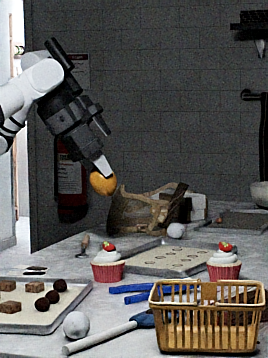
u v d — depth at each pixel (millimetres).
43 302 1474
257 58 4012
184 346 1254
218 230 2180
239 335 1338
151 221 2324
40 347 1304
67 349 1260
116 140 4324
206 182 4178
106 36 4275
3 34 6228
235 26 3762
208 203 2644
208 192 4180
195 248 1975
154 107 4228
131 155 4304
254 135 4062
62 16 4349
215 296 1360
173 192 2433
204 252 1931
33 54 2211
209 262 1673
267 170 3976
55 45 2235
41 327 1359
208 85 4114
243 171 4103
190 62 4133
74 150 1946
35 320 1429
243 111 4067
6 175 6338
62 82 1960
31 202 4533
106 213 4394
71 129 1927
